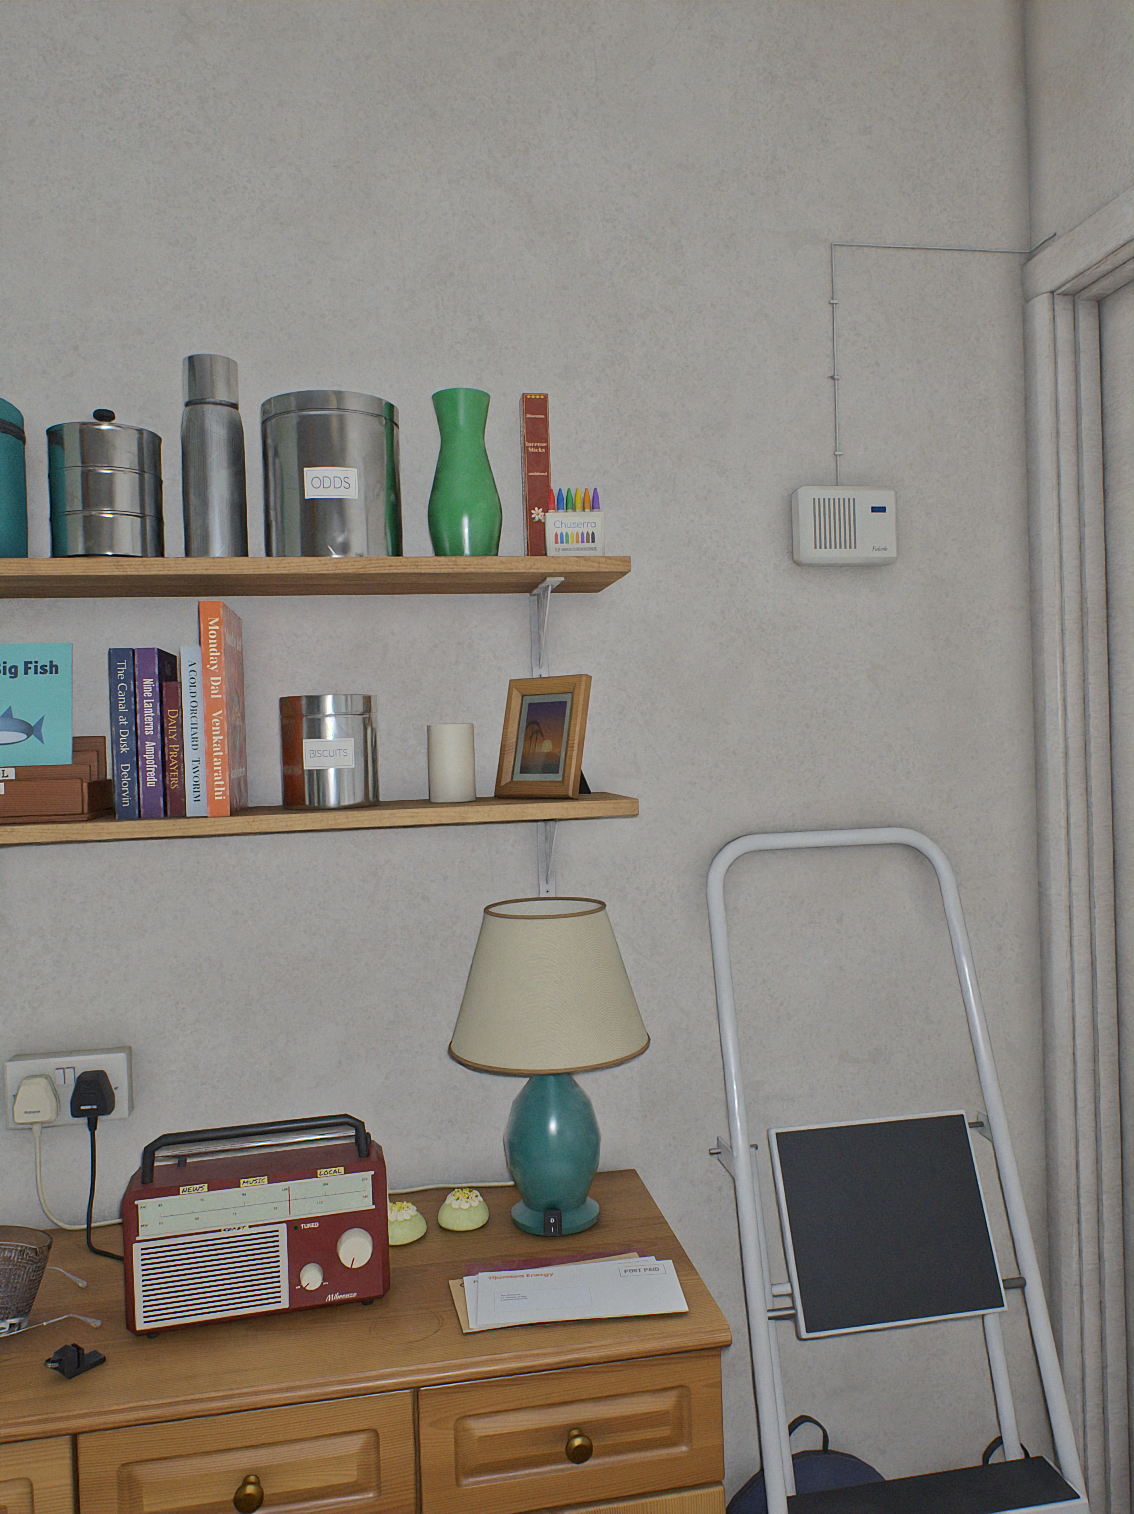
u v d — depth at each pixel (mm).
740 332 1595
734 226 1593
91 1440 1037
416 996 1520
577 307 1553
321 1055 1499
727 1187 1600
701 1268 1594
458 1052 1345
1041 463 1641
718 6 1586
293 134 1484
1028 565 1677
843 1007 1630
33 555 1431
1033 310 1645
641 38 1567
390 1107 1515
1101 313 1615
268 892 1485
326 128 1492
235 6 1470
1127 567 1578
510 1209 1435
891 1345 1647
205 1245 1154
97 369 1443
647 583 1574
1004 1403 1470
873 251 1630
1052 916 1651
